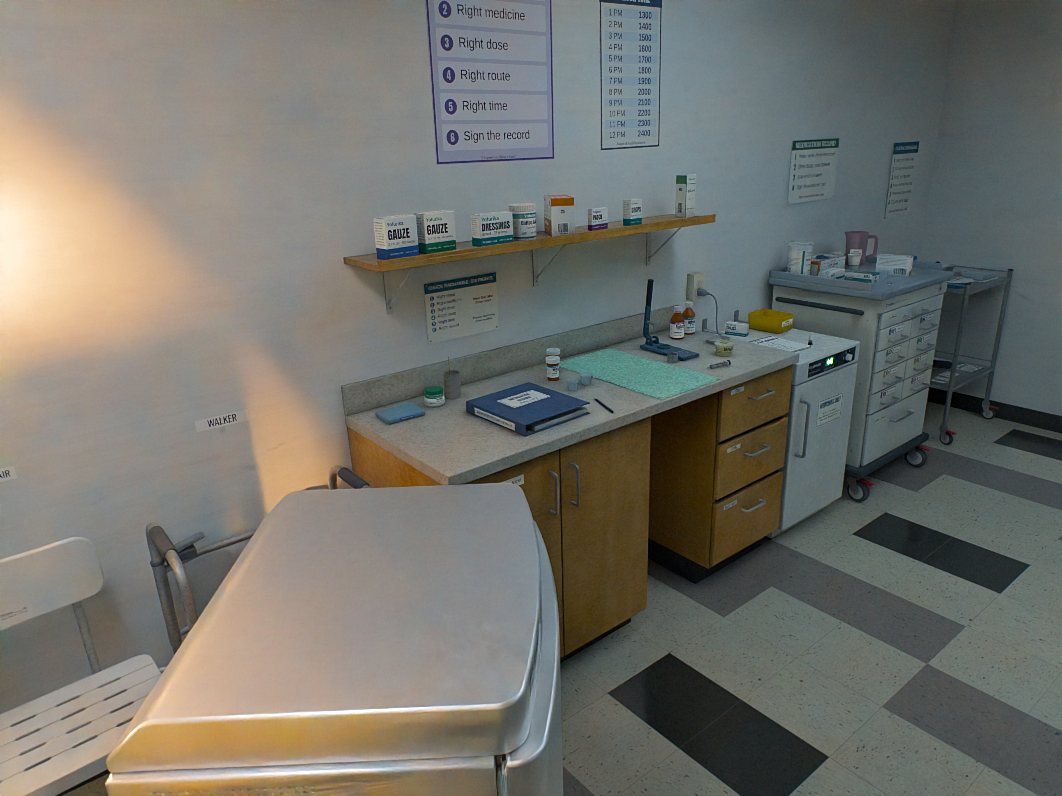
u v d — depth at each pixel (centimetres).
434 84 230.2
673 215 306.0
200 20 186.1
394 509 160.8
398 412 233.4
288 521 157.2
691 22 293.2
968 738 219.1
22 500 187.1
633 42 276.7
